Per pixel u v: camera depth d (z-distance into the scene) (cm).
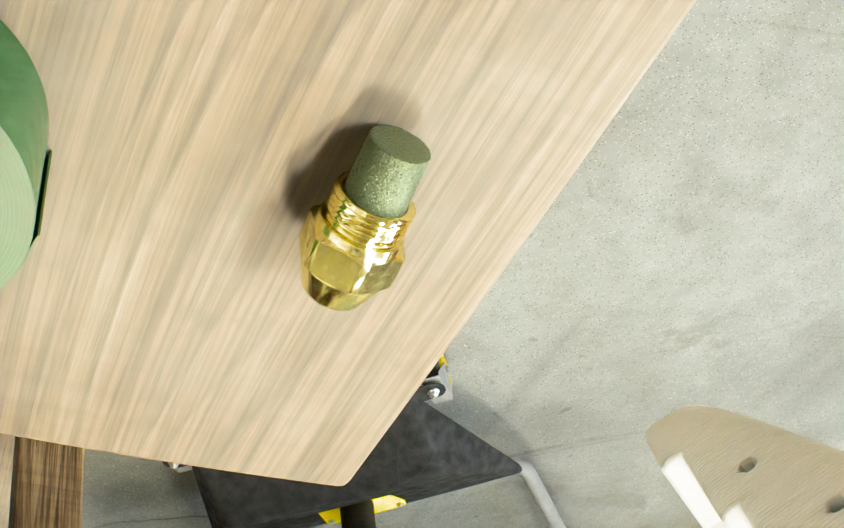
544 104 18.7
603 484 200.5
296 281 21.3
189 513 191.4
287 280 21.2
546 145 19.4
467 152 19.3
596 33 17.6
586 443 188.7
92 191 18.9
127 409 23.8
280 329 22.3
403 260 19.1
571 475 196.4
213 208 19.6
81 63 16.8
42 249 19.8
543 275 153.7
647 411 183.6
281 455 25.8
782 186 145.9
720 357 174.5
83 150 18.1
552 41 17.7
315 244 18.6
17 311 20.9
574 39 17.7
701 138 137.5
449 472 161.2
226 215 19.7
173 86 17.4
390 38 17.3
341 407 24.6
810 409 191.2
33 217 16.5
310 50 17.2
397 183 18.0
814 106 135.3
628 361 171.8
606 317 162.6
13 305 20.8
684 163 140.5
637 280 157.1
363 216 18.2
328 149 18.9
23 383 22.7
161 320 21.7
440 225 20.6
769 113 135.5
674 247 152.7
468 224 20.7
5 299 20.6
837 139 140.3
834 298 166.8
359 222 18.3
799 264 159.2
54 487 69.0
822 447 7.9
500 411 177.7
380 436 25.7
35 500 67.8
